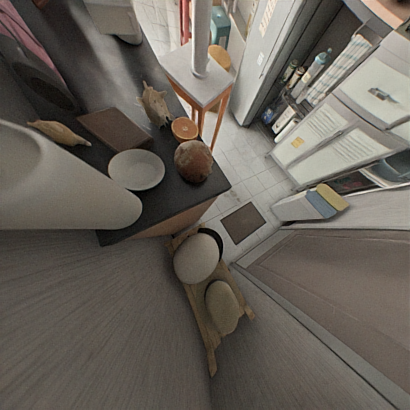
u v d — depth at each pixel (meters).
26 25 0.249
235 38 1.860
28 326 0.111
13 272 0.115
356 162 1.021
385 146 0.922
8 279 0.112
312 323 0.415
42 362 0.113
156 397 0.200
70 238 0.158
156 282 0.309
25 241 0.127
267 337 0.436
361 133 0.962
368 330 0.384
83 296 0.144
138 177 0.207
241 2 1.716
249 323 0.497
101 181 0.110
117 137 0.215
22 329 0.109
